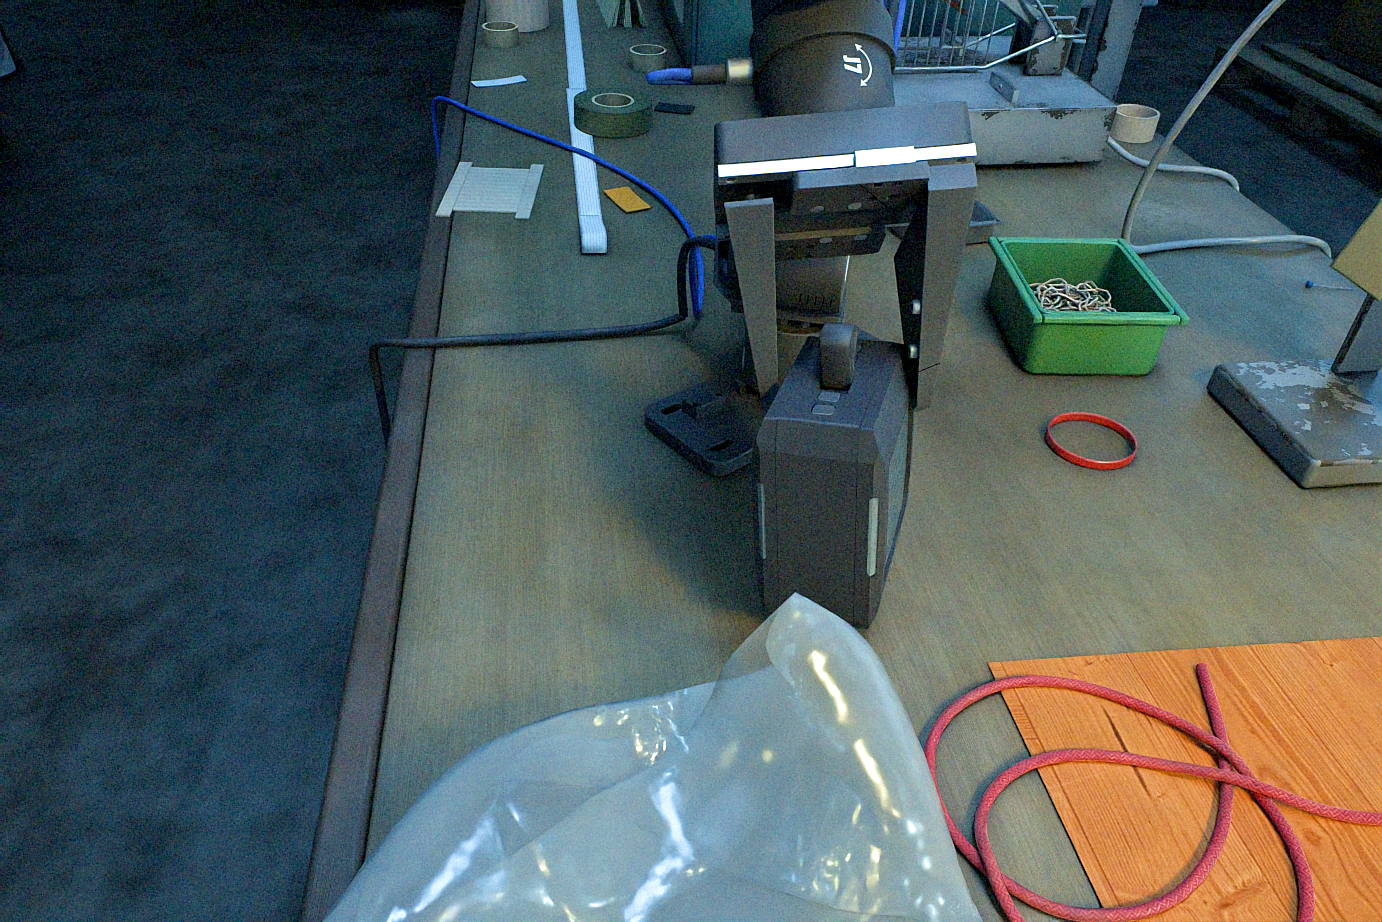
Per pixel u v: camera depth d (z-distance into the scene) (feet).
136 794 4.407
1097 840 1.397
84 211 8.900
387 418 2.539
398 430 2.098
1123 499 1.989
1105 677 1.625
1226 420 2.214
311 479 6.111
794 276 1.875
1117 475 2.049
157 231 8.650
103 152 9.939
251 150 10.123
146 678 4.899
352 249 8.513
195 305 7.698
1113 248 2.527
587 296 2.573
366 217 9.010
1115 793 1.456
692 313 2.520
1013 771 1.462
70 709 4.749
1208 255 2.853
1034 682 1.595
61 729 4.662
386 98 11.456
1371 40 11.906
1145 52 13.671
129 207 8.997
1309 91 11.146
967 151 1.316
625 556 1.818
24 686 4.848
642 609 1.717
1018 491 1.999
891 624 1.707
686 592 1.751
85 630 5.129
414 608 1.704
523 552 1.819
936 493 1.986
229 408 6.663
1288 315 2.591
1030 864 1.370
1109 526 1.924
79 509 5.842
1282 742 1.538
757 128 1.327
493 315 2.483
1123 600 1.769
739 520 1.905
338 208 9.137
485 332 2.418
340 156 10.087
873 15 1.382
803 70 1.366
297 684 4.890
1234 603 1.773
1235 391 2.203
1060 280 2.582
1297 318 2.580
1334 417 2.105
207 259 8.285
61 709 4.748
